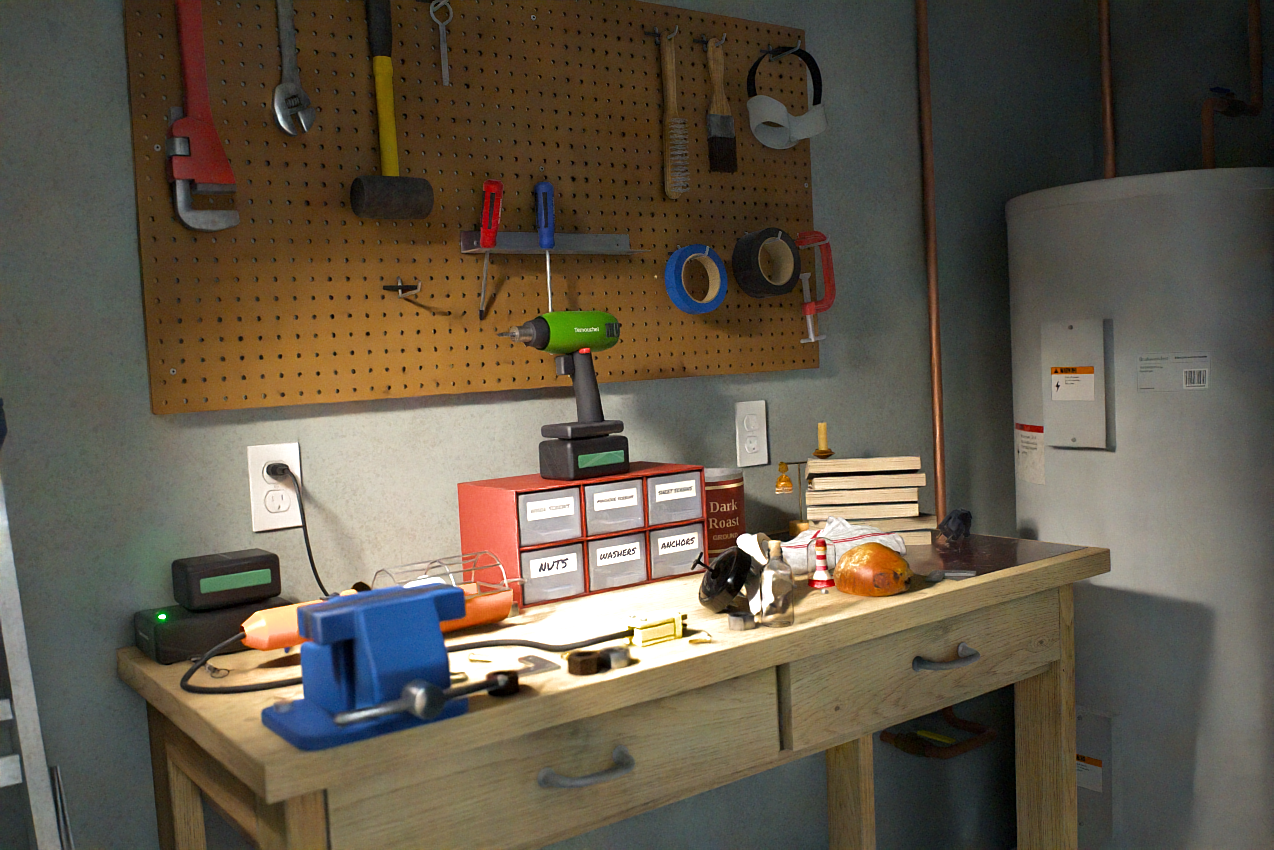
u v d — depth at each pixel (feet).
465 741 3.594
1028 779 5.958
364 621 3.269
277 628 4.182
